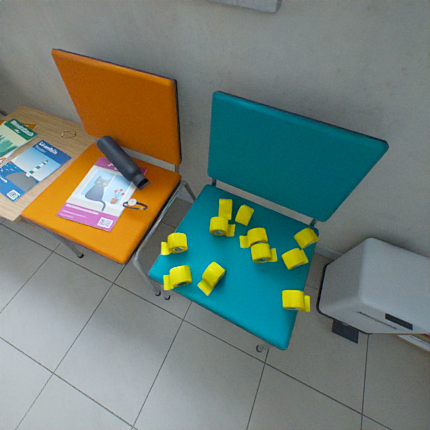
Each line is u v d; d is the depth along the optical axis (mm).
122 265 1132
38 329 981
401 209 733
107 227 722
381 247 791
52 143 1017
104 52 730
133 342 960
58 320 1000
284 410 853
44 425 822
